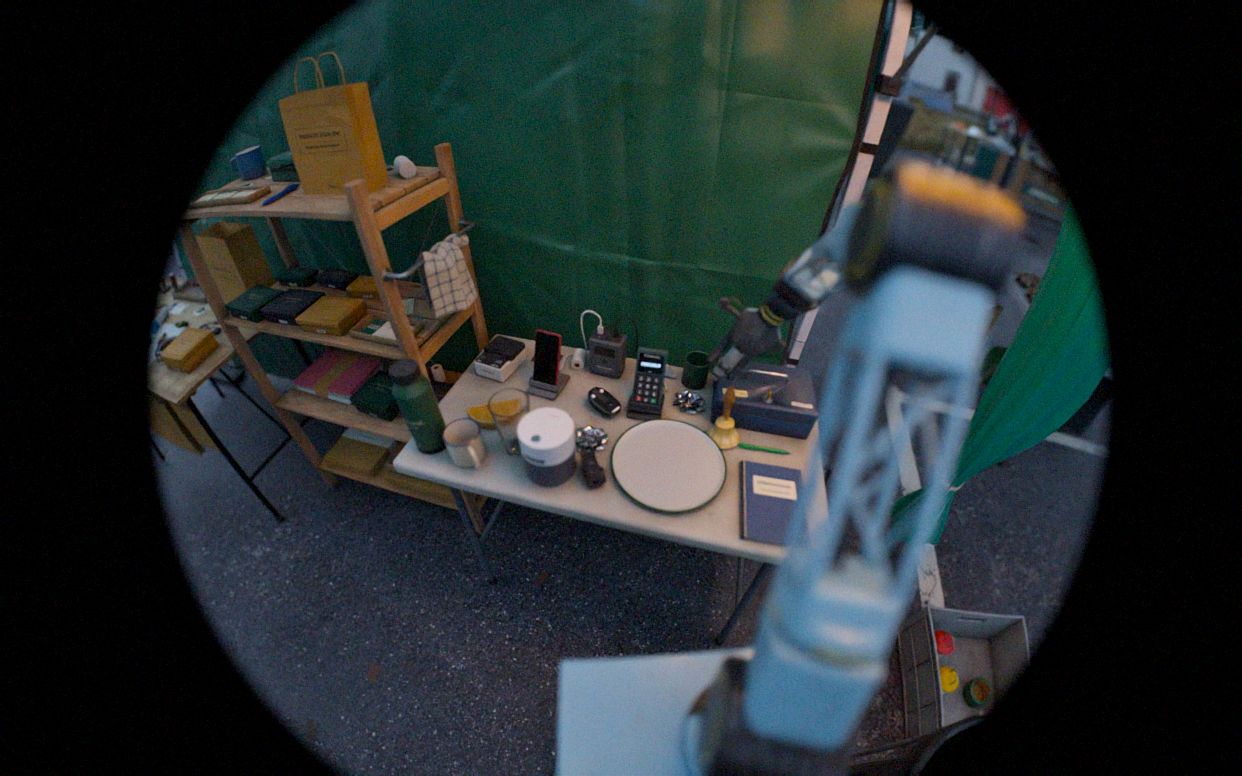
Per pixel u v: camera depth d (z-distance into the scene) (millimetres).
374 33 912
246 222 1442
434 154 1128
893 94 781
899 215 281
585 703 499
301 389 1407
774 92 864
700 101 911
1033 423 887
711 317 1281
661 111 948
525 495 902
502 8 848
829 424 384
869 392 306
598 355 1150
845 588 326
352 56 964
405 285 1264
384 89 1012
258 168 999
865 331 320
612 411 1058
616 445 992
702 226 1105
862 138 887
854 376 380
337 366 1439
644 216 1116
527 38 887
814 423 1011
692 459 983
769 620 366
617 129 991
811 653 328
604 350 1131
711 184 1027
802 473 976
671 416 1095
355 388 1368
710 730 384
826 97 845
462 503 1126
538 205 1158
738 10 776
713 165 994
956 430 299
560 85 939
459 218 1075
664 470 956
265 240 1476
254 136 1177
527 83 957
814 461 387
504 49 915
